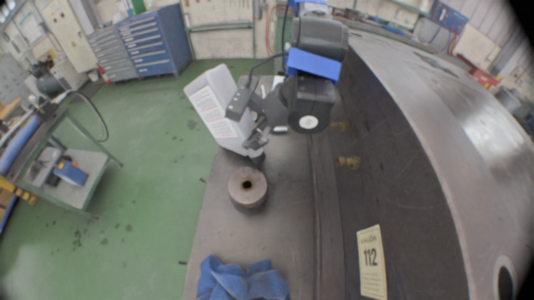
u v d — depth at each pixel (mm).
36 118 536
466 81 198
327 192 295
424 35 1531
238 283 236
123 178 1225
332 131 292
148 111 1748
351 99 216
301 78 191
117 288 726
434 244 69
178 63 2112
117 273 786
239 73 2160
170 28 1721
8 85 1718
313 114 197
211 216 374
